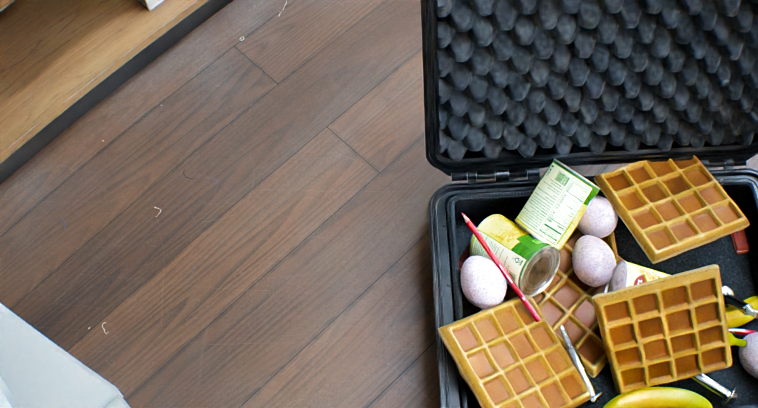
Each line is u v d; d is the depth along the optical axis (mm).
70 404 877
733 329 1019
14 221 1192
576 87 1001
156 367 1072
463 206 1109
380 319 1097
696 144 1079
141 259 1153
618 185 1070
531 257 994
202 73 1313
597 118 1039
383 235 1158
